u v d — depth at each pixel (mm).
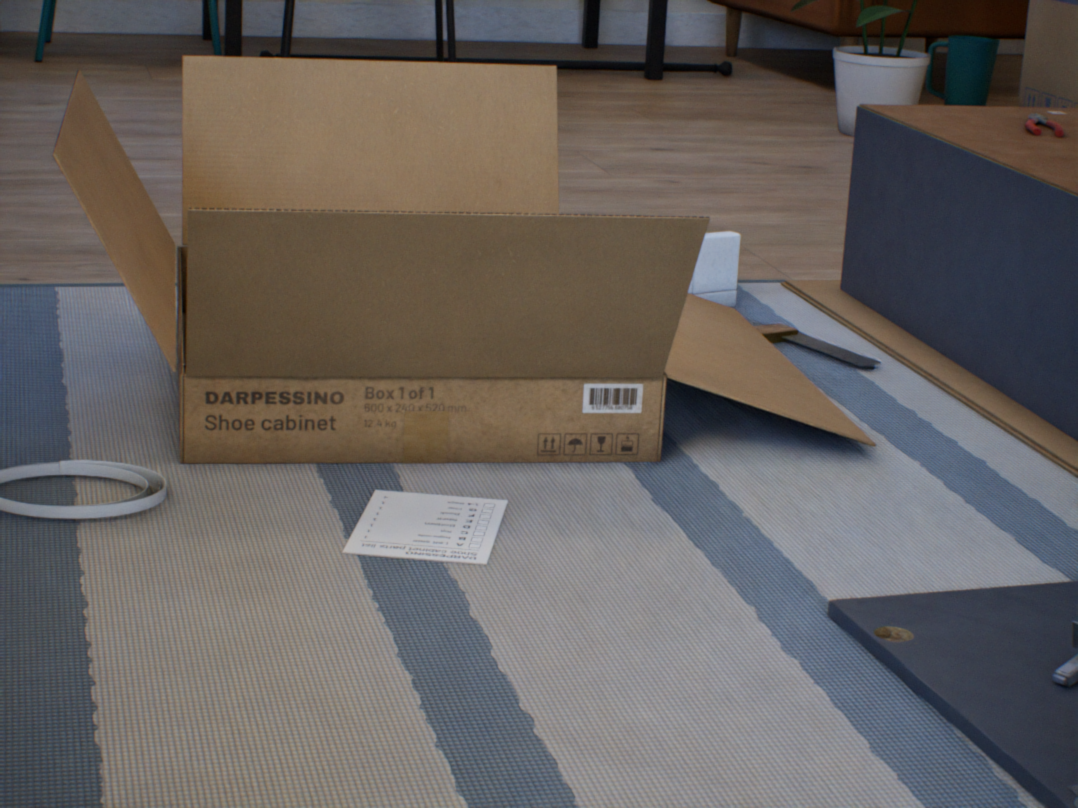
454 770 1589
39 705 1660
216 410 2244
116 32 5888
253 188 2850
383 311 2171
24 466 2167
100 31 5877
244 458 2264
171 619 1842
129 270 2251
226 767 1574
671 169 4211
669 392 2623
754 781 1597
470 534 2086
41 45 5235
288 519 2105
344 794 1542
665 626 1886
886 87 4681
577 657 1809
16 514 2078
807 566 2053
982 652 1823
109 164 2541
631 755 1630
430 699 1710
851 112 4735
